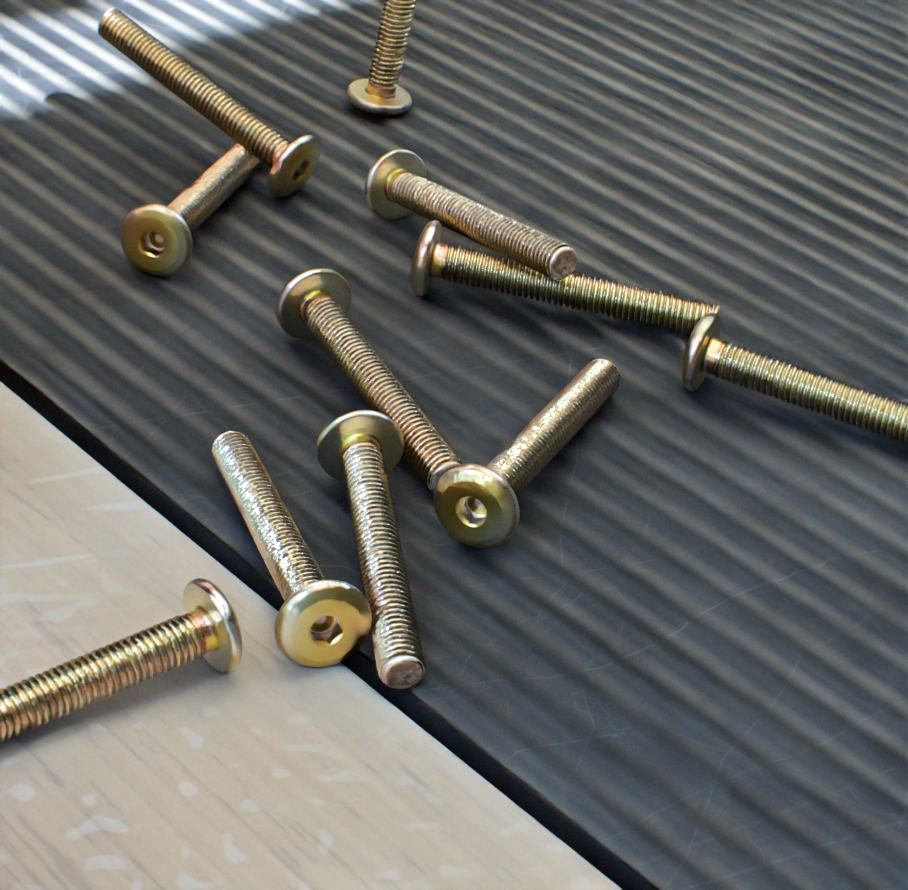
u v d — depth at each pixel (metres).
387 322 0.473
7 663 0.370
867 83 0.598
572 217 0.519
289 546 0.386
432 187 0.497
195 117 0.552
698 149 0.555
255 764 0.354
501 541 0.403
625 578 0.402
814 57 0.611
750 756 0.363
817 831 0.349
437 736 0.368
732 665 0.383
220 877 0.332
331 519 0.412
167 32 0.596
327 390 0.449
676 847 0.344
